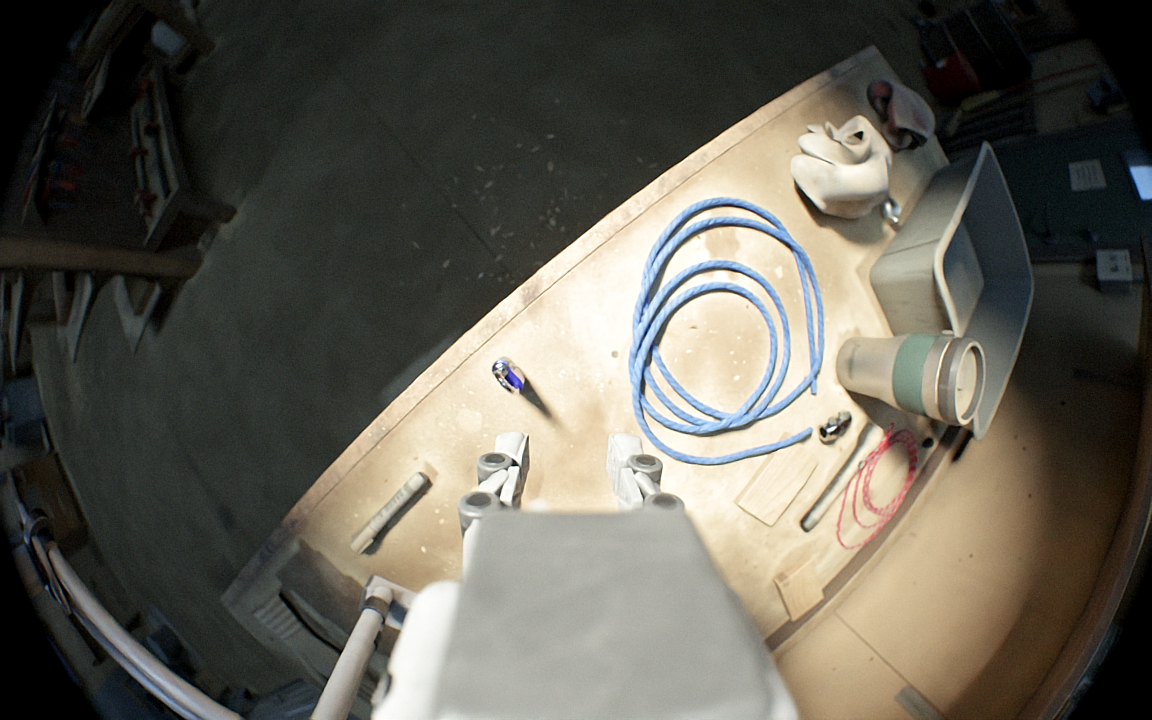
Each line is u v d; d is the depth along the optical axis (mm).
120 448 927
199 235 967
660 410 370
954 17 838
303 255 1066
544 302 346
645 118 1174
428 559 355
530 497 362
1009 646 122
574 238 1186
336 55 978
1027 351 374
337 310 1105
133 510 956
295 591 336
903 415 425
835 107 367
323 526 336
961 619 224
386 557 349
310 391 1114
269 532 1125
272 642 335
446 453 347
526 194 1153
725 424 362
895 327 389
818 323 382
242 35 838
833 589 422
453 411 345
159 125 576
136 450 959
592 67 1129
